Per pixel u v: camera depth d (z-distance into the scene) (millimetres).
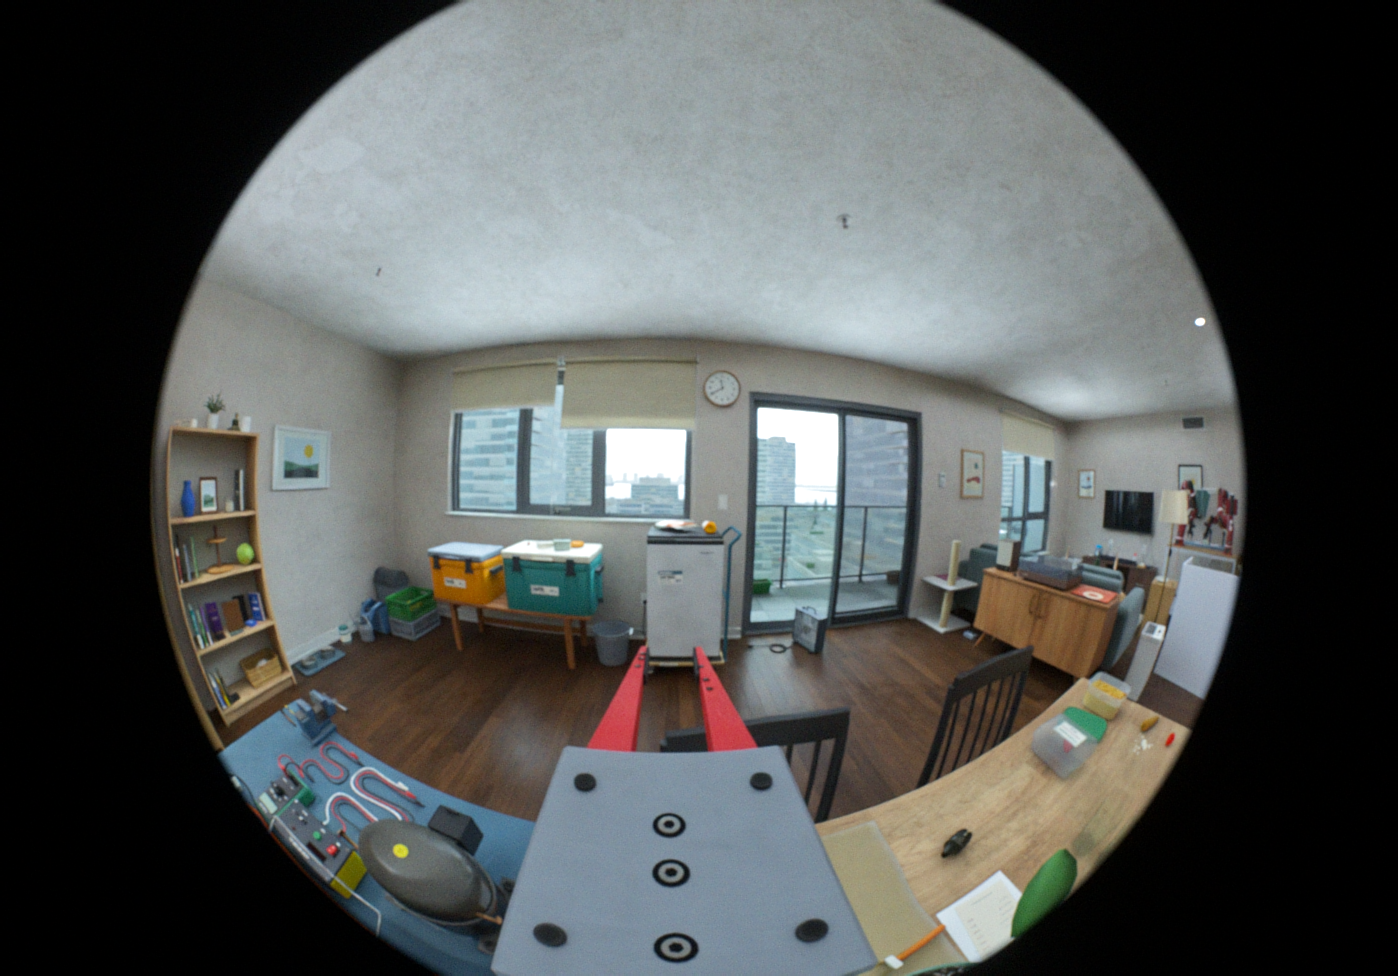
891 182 726
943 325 1719
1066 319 1013
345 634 1405
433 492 2394
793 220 1085
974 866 134
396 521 2363
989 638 2024
